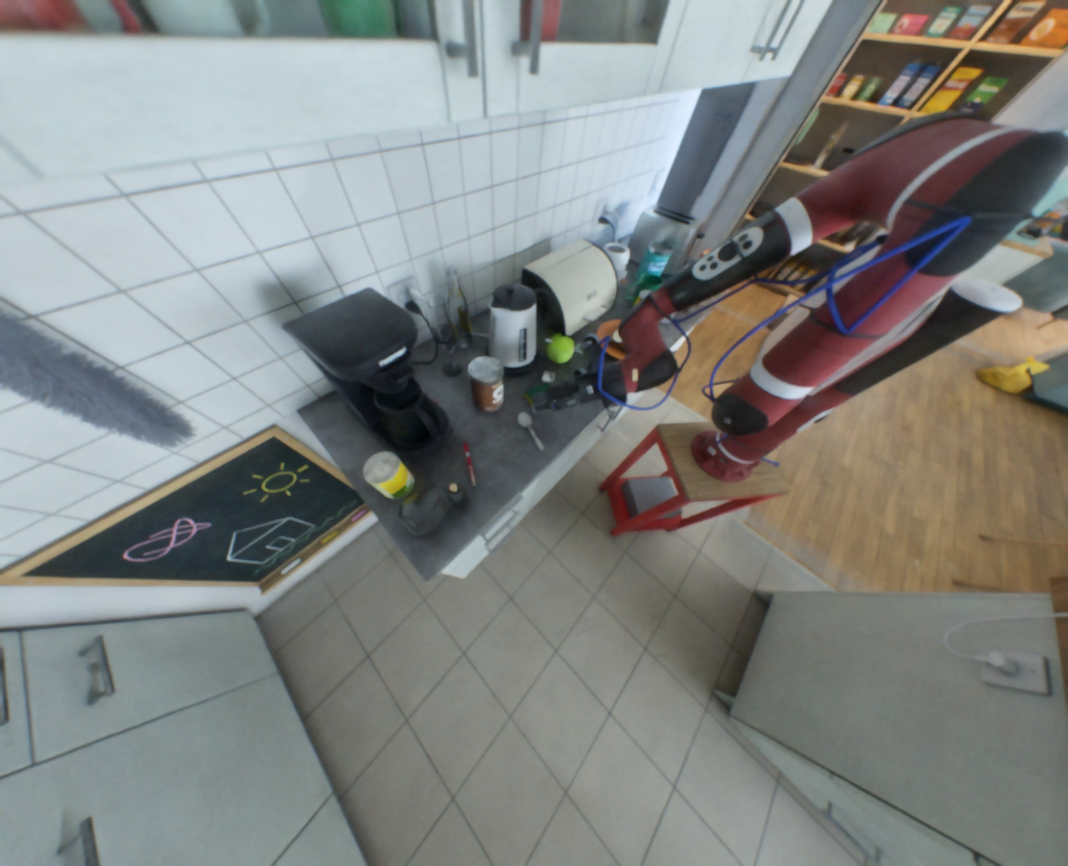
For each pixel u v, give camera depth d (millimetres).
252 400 637
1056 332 2794
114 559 638
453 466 666
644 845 929
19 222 329
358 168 515
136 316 437
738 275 504
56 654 605
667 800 985
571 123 777
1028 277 2663
